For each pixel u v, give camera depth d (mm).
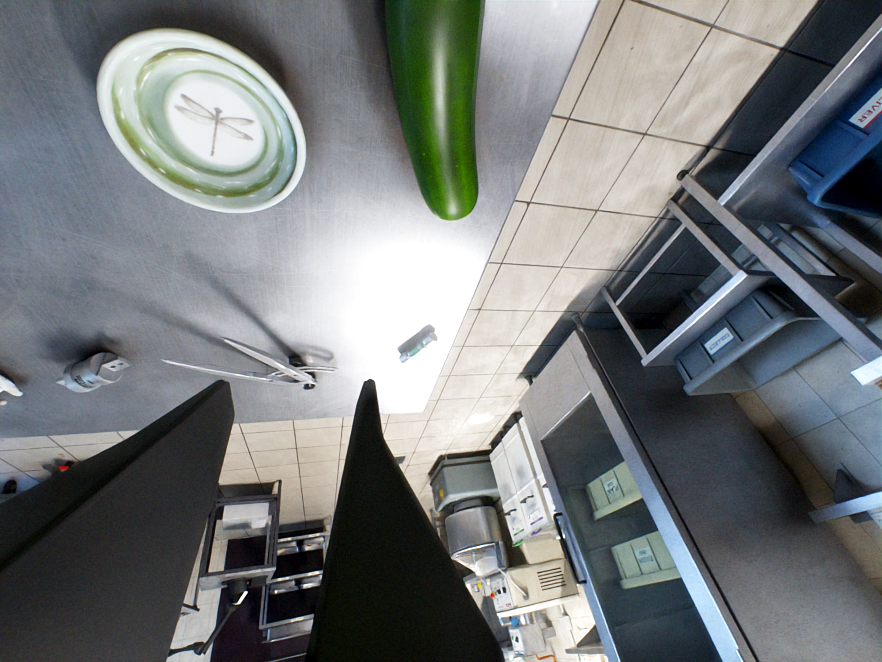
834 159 1071
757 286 1294
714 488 1468
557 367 2008
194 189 232
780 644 1160
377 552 54
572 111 1170
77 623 61
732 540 1345
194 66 191
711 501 1427
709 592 1216
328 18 194
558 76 237
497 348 2149
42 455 2127
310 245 300
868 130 1007
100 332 329
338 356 421
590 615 2856
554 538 2942
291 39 198
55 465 2238
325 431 2556
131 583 72
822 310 1012
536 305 1903
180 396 424
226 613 2629
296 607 3936
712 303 1339
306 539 3959
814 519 1398
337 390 477
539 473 2527
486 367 2294
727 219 1251
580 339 1840
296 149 221
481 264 352
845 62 971
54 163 222
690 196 1530
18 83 191
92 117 208
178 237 273
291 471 2990
